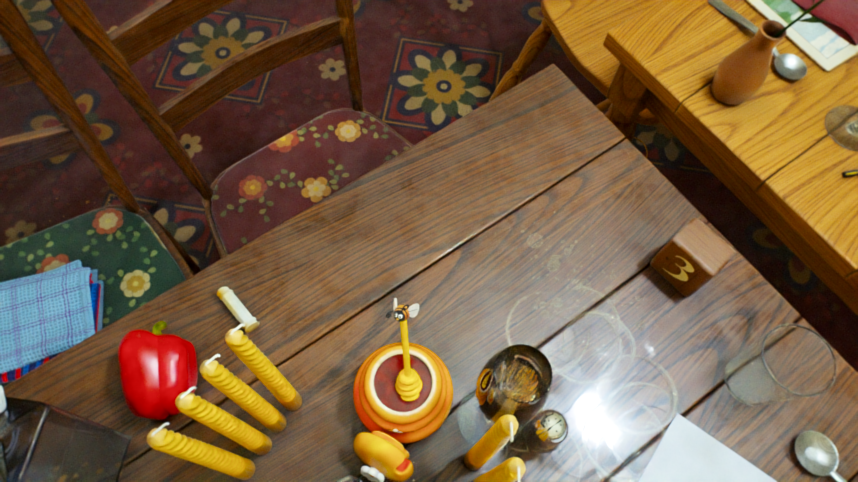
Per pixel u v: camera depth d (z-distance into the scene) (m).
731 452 0.669
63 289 0.990
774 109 0.856
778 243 1.598
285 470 0.653
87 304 0.985
